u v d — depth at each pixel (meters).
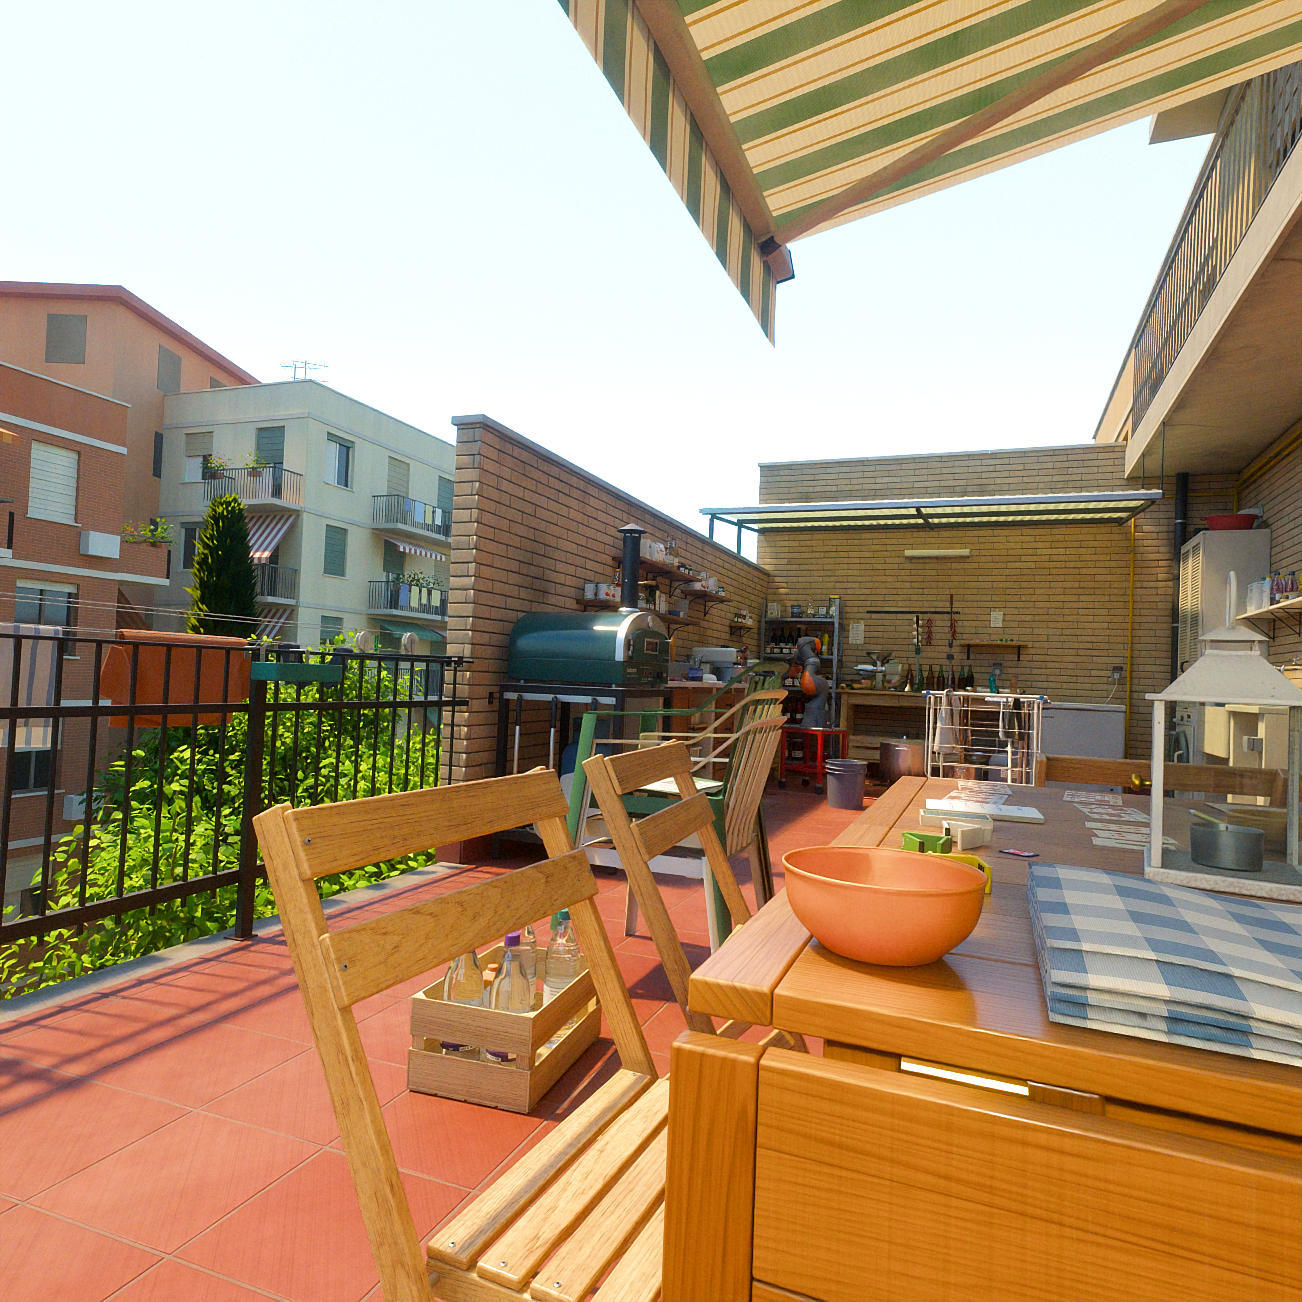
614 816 1.290
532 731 4.668
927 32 1.748
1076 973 0.456
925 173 2.207
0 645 2.662
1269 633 6.859
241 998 2.357
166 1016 2.225
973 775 6.858
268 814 0.727
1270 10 1.844
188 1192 1.504
